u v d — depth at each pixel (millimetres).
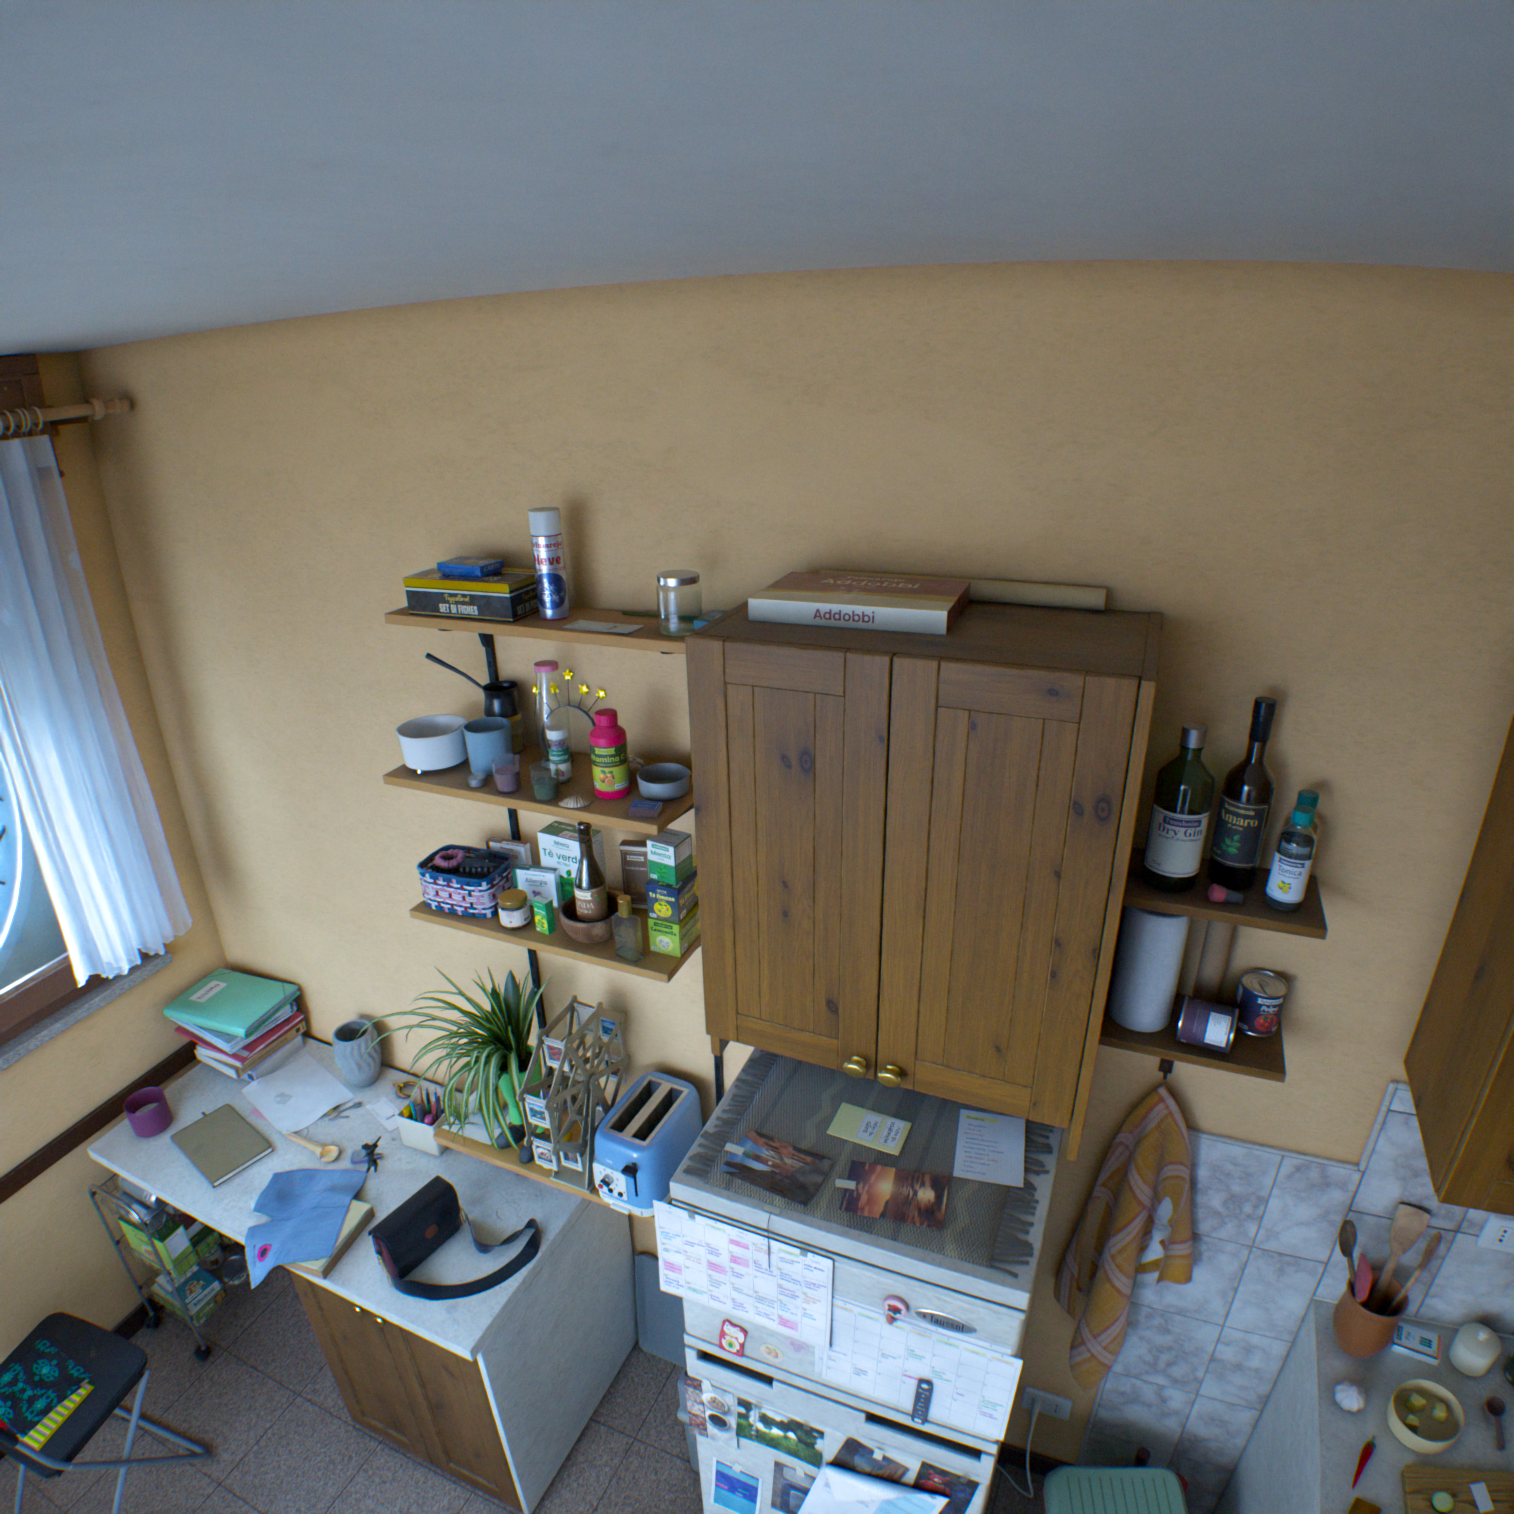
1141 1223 1747
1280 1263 1748
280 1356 2598
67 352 2133
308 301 1520
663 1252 1496
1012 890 1295
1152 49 378
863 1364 1415
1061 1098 1389
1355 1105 1576
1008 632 1327
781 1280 1406
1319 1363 1613
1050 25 355
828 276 1421
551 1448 2249
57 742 2084
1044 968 1321
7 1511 2045
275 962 2751
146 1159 2336
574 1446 2378
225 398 2004
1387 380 1178
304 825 2442
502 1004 2129
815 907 1440
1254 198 733
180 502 2184
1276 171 619
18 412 1873
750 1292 1448
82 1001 2395
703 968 1577
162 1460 2110
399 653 2073
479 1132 2273
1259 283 1198
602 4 330
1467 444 1165
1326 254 1078
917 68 420
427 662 2050
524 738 2020
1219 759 1461
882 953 1420
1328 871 1453
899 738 1275
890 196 782
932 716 1244
